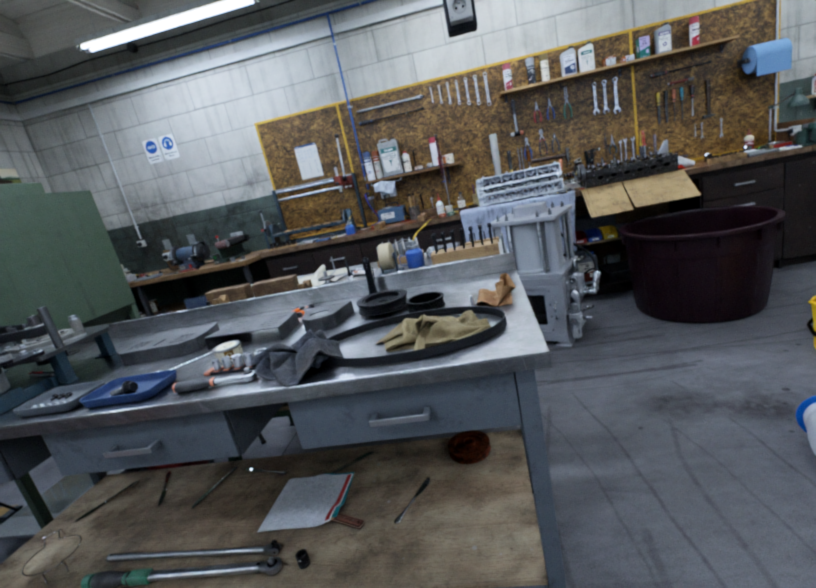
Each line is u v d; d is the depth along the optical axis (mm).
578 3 3422
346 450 1688
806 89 3425
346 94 3752
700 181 3172
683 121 3568
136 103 4041
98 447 1039
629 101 3568
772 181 3103
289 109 3906
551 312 2731
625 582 1231
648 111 3575
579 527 1439
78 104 4062
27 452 1153
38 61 4021
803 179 3077
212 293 1917
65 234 2057
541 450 905
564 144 3720
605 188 3178
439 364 848
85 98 4037
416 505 1328
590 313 3205
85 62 3976
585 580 1260
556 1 3434
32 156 4259
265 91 3882
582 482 1626
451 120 3762
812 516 1307
